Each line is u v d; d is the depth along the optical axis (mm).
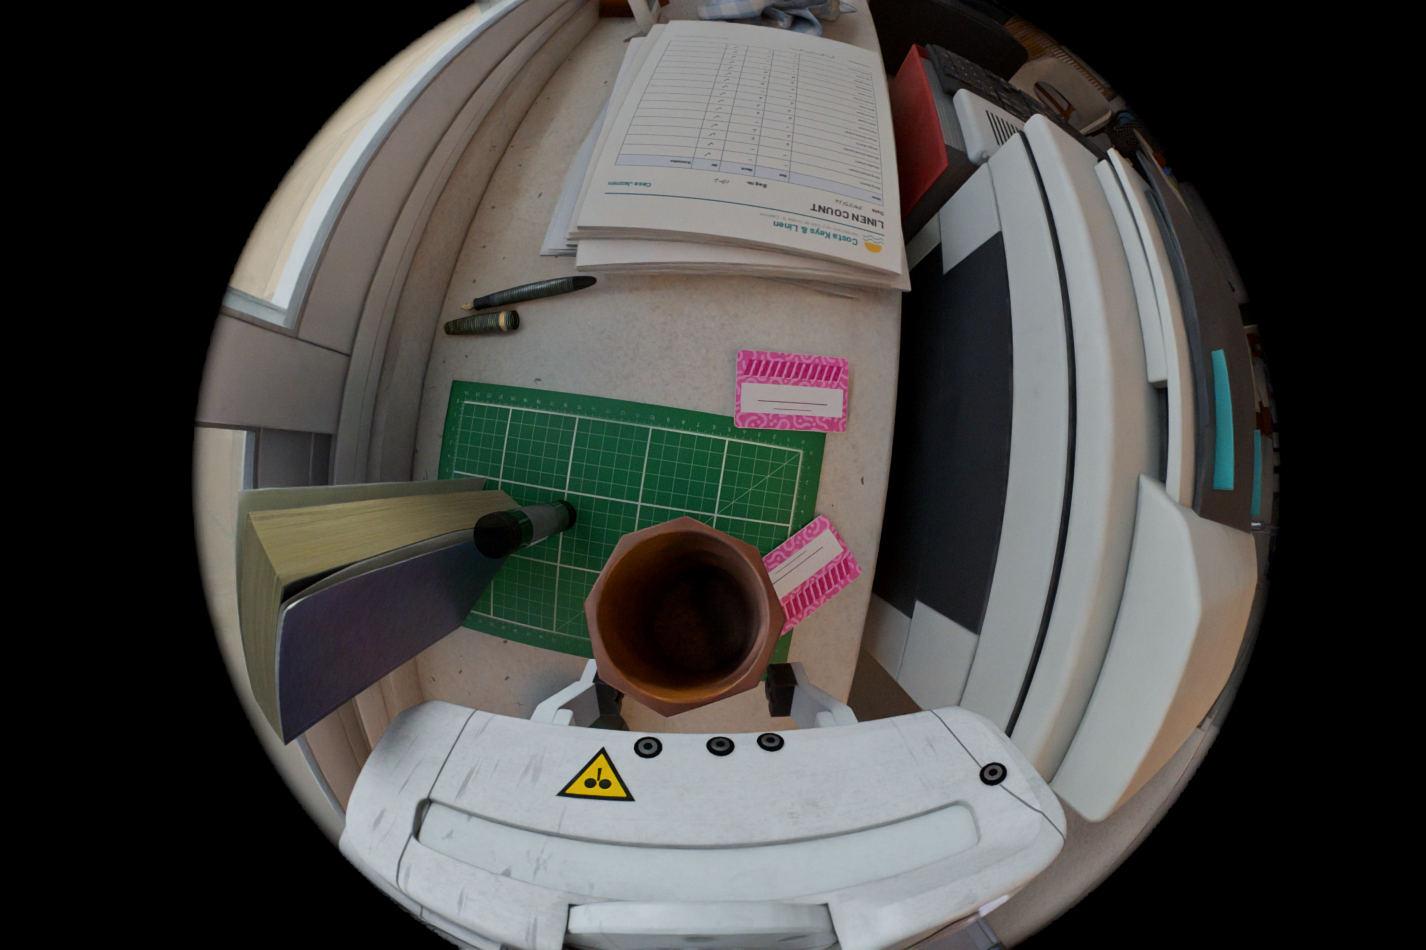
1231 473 84
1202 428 97
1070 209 123
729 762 87
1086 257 122
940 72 233
